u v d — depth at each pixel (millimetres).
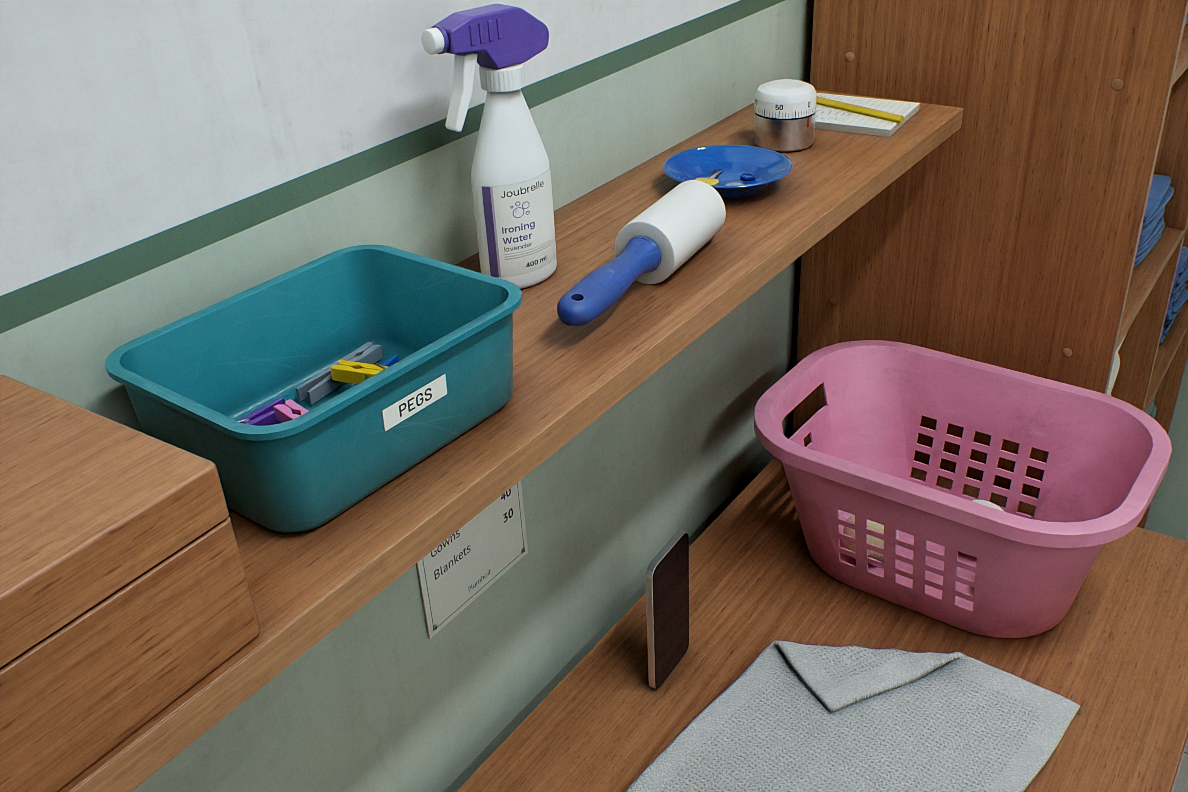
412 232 868
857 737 1103
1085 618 1240
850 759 1079
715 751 1096
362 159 805
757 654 1216
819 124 1188
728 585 1317
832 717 1127
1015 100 1237
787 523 1415
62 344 646
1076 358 1328
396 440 635
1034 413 1306
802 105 1104
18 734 438
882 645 1219
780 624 1255
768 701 1150
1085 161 1223
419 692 1034
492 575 1079
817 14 1323
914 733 1104
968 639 1220
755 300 1434
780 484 1490
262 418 691
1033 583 1140
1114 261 1253
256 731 865
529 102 947
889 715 1126
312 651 895
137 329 685
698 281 869
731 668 1199
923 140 1148
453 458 667
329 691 926
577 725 1139
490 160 817
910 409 1398
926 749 1086
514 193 829
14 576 427
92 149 632
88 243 644
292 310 734
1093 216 1244
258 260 749
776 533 1399
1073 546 1061
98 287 656
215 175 705
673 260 847
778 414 1300
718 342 1375
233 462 592
